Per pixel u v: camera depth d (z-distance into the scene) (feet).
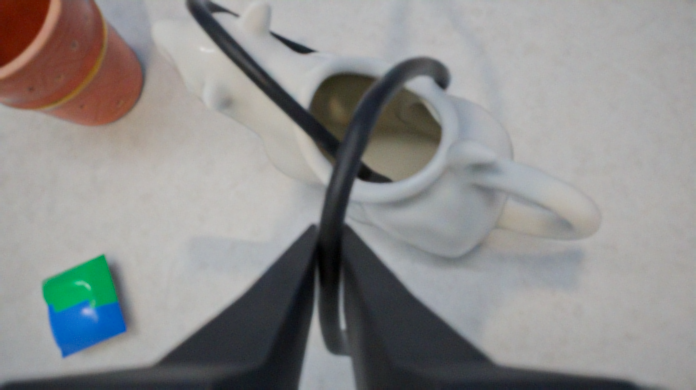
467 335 0.744
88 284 0.754
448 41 0.833
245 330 0.258
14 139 0.890
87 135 0.876
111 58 0.757
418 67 0.453
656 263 0.733
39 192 0.865
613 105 0.783
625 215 0.750
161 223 0.830
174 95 0.871
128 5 0.915
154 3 0.910
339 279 0.398
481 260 0.761
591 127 0.780
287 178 0.820
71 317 0.744
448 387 0.165
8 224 0.861
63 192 0.860
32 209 0.861
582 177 0.768
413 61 0.449
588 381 0.170
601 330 0.724
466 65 0.822
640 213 0.748
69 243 0.842
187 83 0.595
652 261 0.734
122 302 0.812
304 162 0.612
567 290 0.740
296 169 0.631
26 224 0.857
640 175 0.759
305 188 0.814
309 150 0.575
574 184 0.767
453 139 0.549
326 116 0.801
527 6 0.829
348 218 0.796
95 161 0.864
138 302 0.809
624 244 0.743
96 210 0.847
